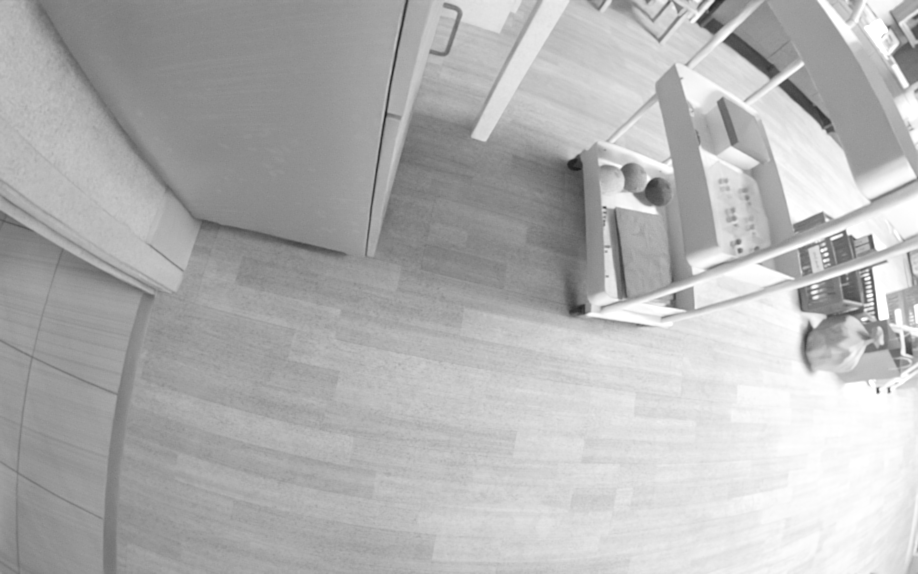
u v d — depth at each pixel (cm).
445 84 103.1
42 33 20.9
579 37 126.6
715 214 62.1
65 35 22.6
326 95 33.8
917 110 127.4
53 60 24.2
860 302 112.6
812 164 167.4
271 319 76.5
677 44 149.4
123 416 62.0
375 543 69.9
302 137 41.0
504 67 76.2
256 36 26.5
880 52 111.8
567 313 94.2
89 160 37.0
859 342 98.0
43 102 25.2
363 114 36.1
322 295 80.6
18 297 58.6
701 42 159.9
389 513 72.4
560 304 94.3
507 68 74.6
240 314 75.0
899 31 109.2
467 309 87.9
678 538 86.5
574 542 79.8
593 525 82.0
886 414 142.1
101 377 62.6
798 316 124.2
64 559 47.0
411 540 71.9
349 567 67.1
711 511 91.3
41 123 26.1
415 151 94.9
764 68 183.3
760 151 62.7
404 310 84.3
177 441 64.7
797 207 145.2
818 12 28.8
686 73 63.5
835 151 193.7
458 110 101.6
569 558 78.4
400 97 33.7
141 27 24.0
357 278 83.4
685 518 88.6
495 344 87.5
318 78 31.6
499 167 99.9
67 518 50.7
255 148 44.1
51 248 64.2
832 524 107.0
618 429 90.0
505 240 94.8
